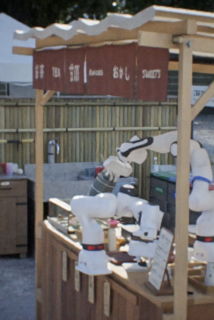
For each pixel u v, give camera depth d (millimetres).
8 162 8545
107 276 4400
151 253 4053
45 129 8623
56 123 8686
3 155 8517
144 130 9060
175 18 3421
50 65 5222
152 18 3353
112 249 4742
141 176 9119
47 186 8087
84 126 8804
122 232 5057
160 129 9103
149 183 9159
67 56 4875
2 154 8510
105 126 8887
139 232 4041
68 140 8756
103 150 8916
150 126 9087
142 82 3793
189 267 4316
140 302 3992
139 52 3815
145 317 3937
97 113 8839
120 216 4542
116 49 4096
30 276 7523
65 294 5187
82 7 27560
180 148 3506
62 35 4562
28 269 7794
